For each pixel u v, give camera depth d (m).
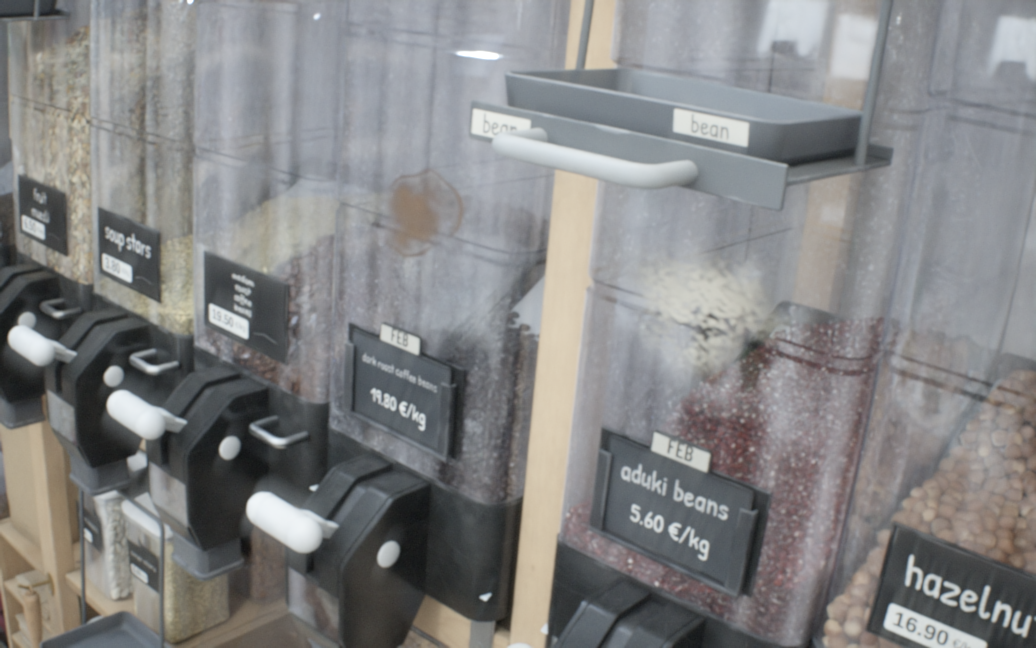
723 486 0.675
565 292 0.775
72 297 1.231
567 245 0.765
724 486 0.675
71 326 1.247
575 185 0.750
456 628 0.930
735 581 0.678
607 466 0.730
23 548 1.640
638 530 0.728
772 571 0.691
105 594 1.490
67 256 1.219
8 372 1.227
